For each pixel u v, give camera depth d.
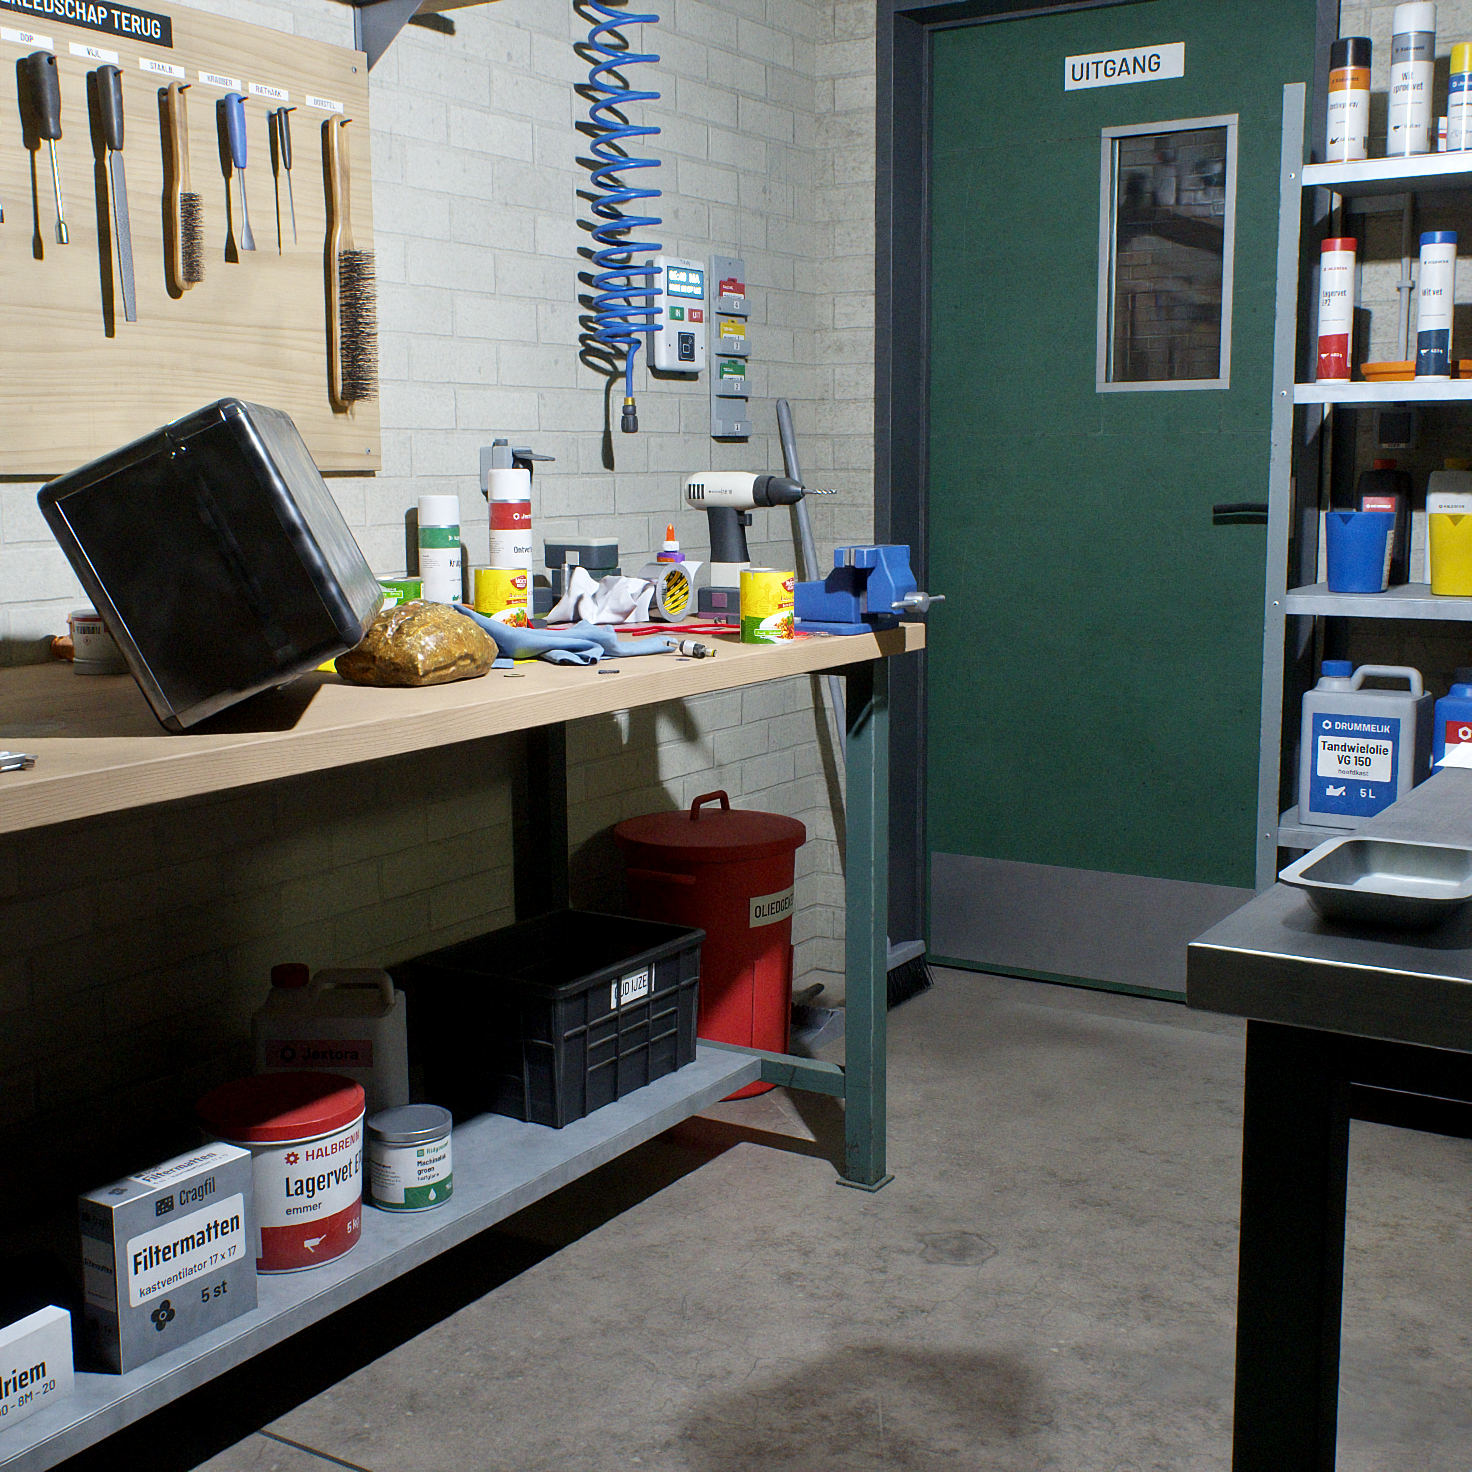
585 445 3.324
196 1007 2.641
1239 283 3.649
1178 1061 3.547
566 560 3.039
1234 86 3.606
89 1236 1.983
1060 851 4.008
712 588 2.948
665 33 3.443
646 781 3.566
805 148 3.900
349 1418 2.246
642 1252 2.709
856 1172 2.946
